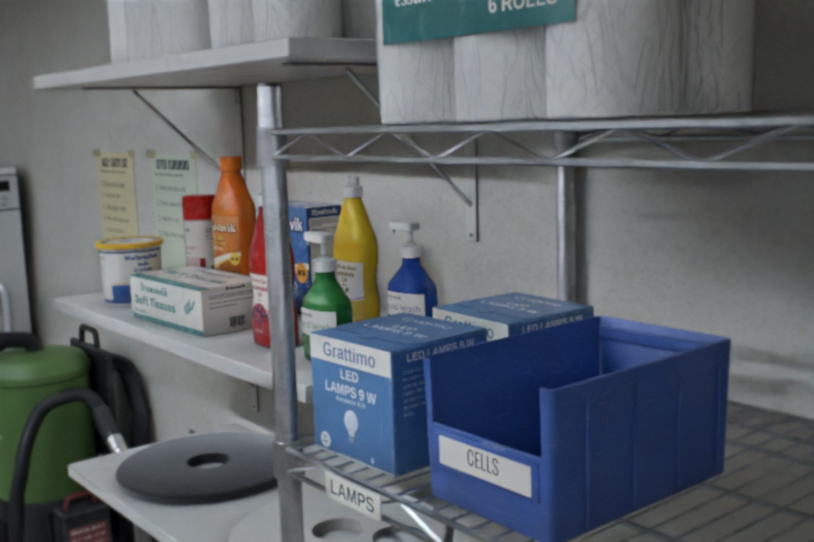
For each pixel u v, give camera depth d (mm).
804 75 989
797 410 1040
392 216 1547
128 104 2281
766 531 1087
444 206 1446
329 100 1644
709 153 1085
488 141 1357
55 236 2779
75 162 2588
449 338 913
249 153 1873
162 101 2139
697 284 1118
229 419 2073
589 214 1231
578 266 1255
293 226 1529
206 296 1399
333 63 1207
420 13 881
